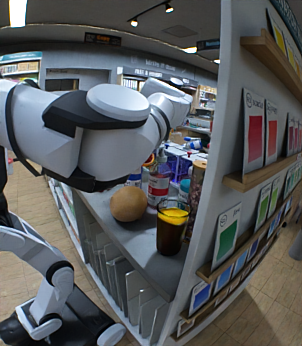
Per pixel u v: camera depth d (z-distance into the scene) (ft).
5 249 1.340
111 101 0.588
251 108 0.693
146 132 0.723
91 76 23.249
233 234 1.027
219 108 0.633
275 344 2.269
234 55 0.545
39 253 1.825
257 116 0.744
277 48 0.537
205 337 2.805
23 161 0.604
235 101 0.637
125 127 0.620
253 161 0.775
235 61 0.560
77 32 10.106
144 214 1.951
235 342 2.586
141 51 16.123
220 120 0.642
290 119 1.224
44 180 8.985
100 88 0.633
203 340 2.738
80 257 4.722
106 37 9.393
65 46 11.650
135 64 16.401
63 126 0.539
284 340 2.286
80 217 3.628
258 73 0.692
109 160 0.719
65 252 4.781
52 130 0.552
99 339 2.258
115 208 1.640
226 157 0.724
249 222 1.326
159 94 1.128
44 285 2.184
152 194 1.977
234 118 0.669
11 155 10.848
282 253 5.179
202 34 10.315
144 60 16.776
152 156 2.084
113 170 0.773
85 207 3.630
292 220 7.133
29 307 2.070
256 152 0.785
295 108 1.333
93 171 0.754
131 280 2.308
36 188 8.069
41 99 0.563
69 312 2.639
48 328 1.891
